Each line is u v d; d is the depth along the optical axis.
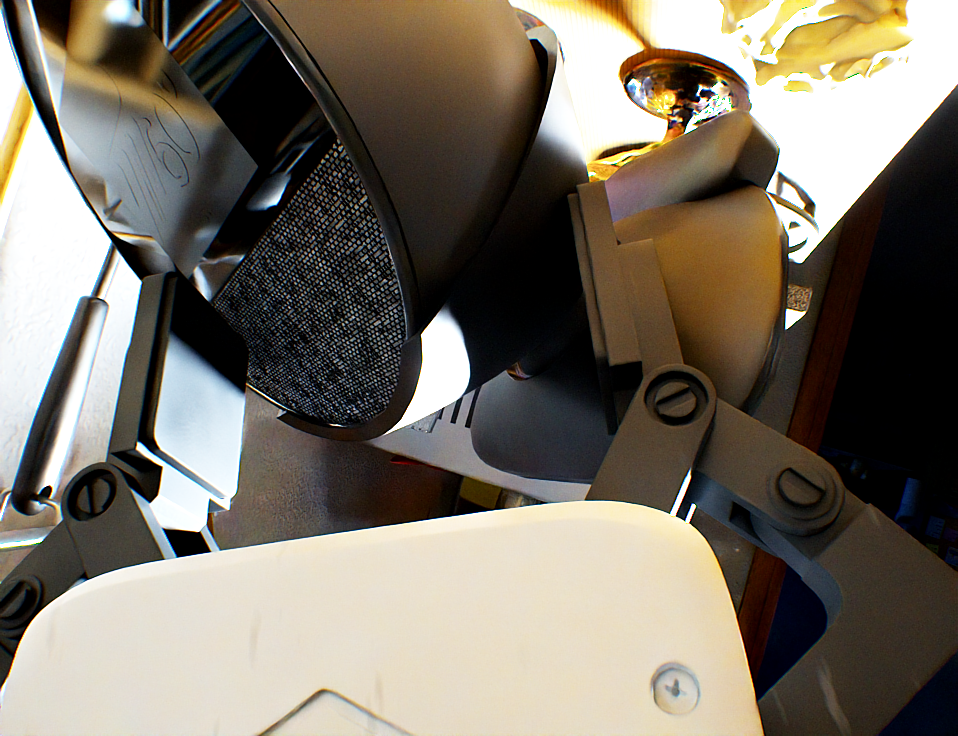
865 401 4.549
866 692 0.098
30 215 0.446
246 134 0.120
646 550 0.092
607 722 0.084
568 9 0.427
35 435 0.408
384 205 0.110
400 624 0.093
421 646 0.091
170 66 0.122
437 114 0.113
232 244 0.147
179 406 0.142
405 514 1.434
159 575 0.104
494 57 0.122
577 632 0.089
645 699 0.084
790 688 0.100
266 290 0.150
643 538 0.093
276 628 0.096
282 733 0.091
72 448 0.531
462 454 0.831
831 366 1.699
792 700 0.100
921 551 0.105
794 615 5.069
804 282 1.743
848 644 0.101
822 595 0.114
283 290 0.146
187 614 0.100
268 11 0.100
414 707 0.088
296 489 0.919
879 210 1.721
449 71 0.114
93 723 0.096
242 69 0.110
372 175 0.107
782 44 0.314
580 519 0.095
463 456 0.831
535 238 0.131
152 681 0.097
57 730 0.097
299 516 0.950
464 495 1.089
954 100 1.899
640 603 0.089
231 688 0.094
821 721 0.098
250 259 0.146
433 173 0.113
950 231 2.665
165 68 0.123
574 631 0.089
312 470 0.950
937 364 3.671
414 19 0.112
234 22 0.105
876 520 0.108
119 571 0.109
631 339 0.119
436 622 0.092
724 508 0.120
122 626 0.102
